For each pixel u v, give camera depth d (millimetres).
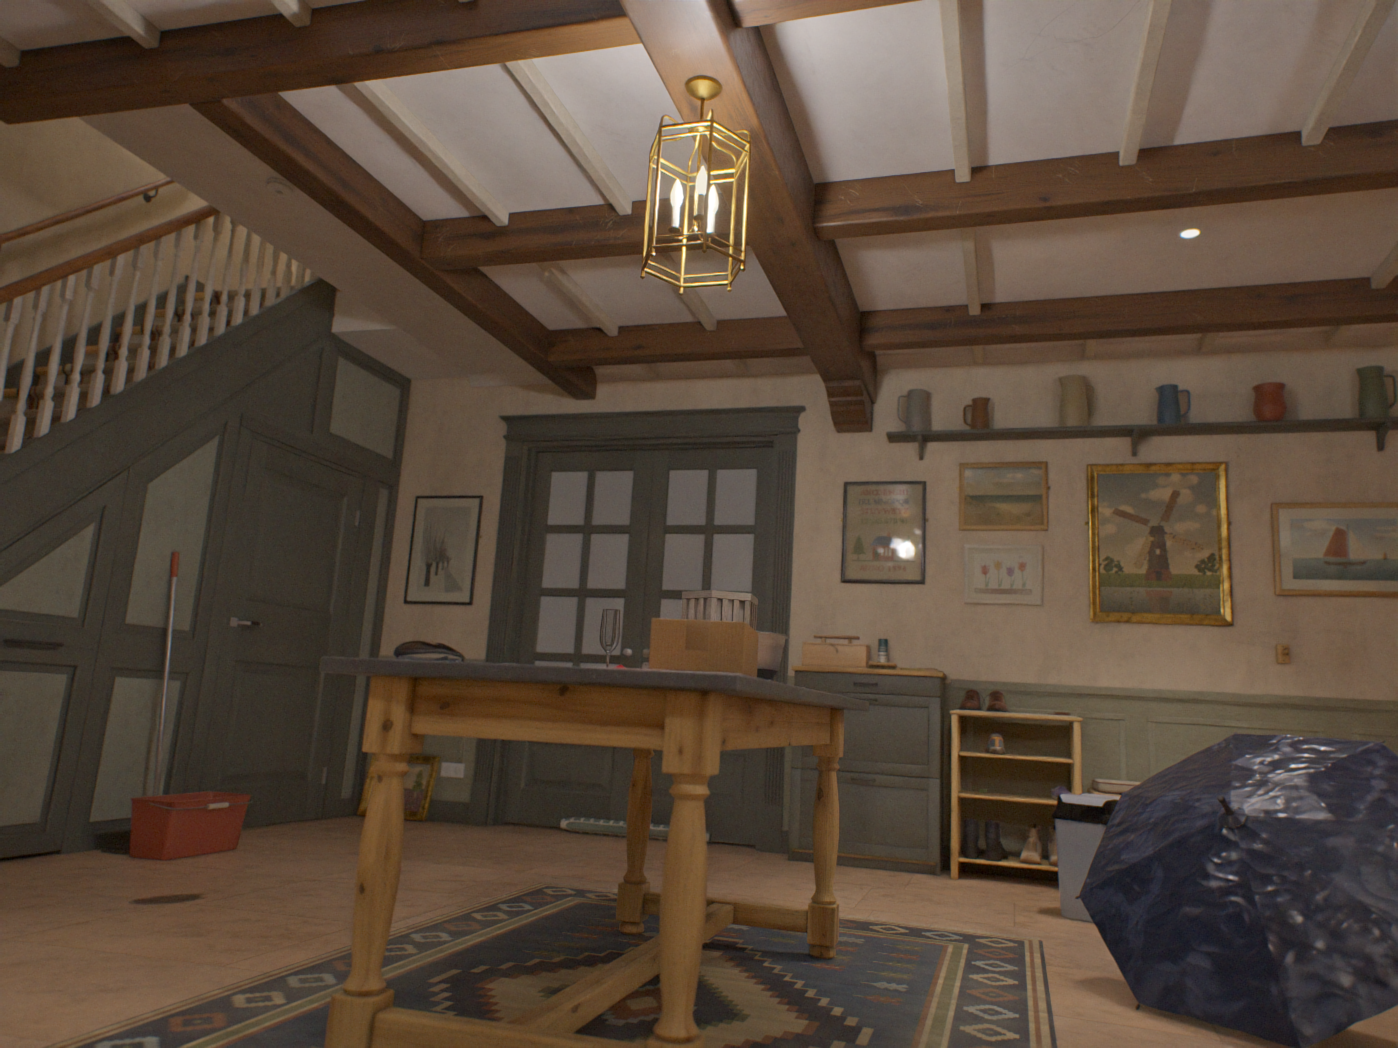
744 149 2908
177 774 4945
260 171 4225
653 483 6304
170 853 4330
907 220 3924
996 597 5471
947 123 3610
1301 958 2565
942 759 5287
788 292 4407
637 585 6200
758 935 3386
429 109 3706
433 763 6192
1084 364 5598
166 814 4328
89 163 5787
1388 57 3186
